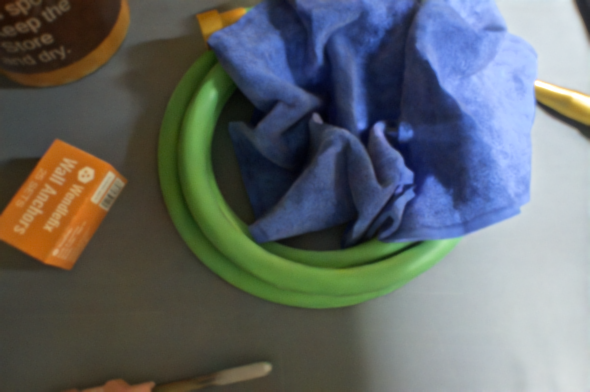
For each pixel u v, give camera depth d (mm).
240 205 393
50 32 375
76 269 379
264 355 353
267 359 352
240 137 402
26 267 380
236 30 390
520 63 410
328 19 375
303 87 410
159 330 361
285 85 366
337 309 363
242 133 398
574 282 365
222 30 384
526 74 401
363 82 402
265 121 362
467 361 348
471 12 428
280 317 362
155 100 430
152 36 454
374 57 396
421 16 355
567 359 346
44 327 364
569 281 365
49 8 357
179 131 399
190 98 409
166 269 377
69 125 423
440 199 347
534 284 365
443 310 360
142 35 455
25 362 356
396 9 383
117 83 437
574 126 410
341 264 345
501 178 321
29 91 437
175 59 444
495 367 346
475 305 361
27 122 426
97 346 358
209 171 385
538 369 345
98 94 433
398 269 326
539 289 364
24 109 430
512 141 365
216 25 394
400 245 347
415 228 337
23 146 417
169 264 378
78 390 348
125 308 367
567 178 394
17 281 377
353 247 353
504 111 382
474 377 344
